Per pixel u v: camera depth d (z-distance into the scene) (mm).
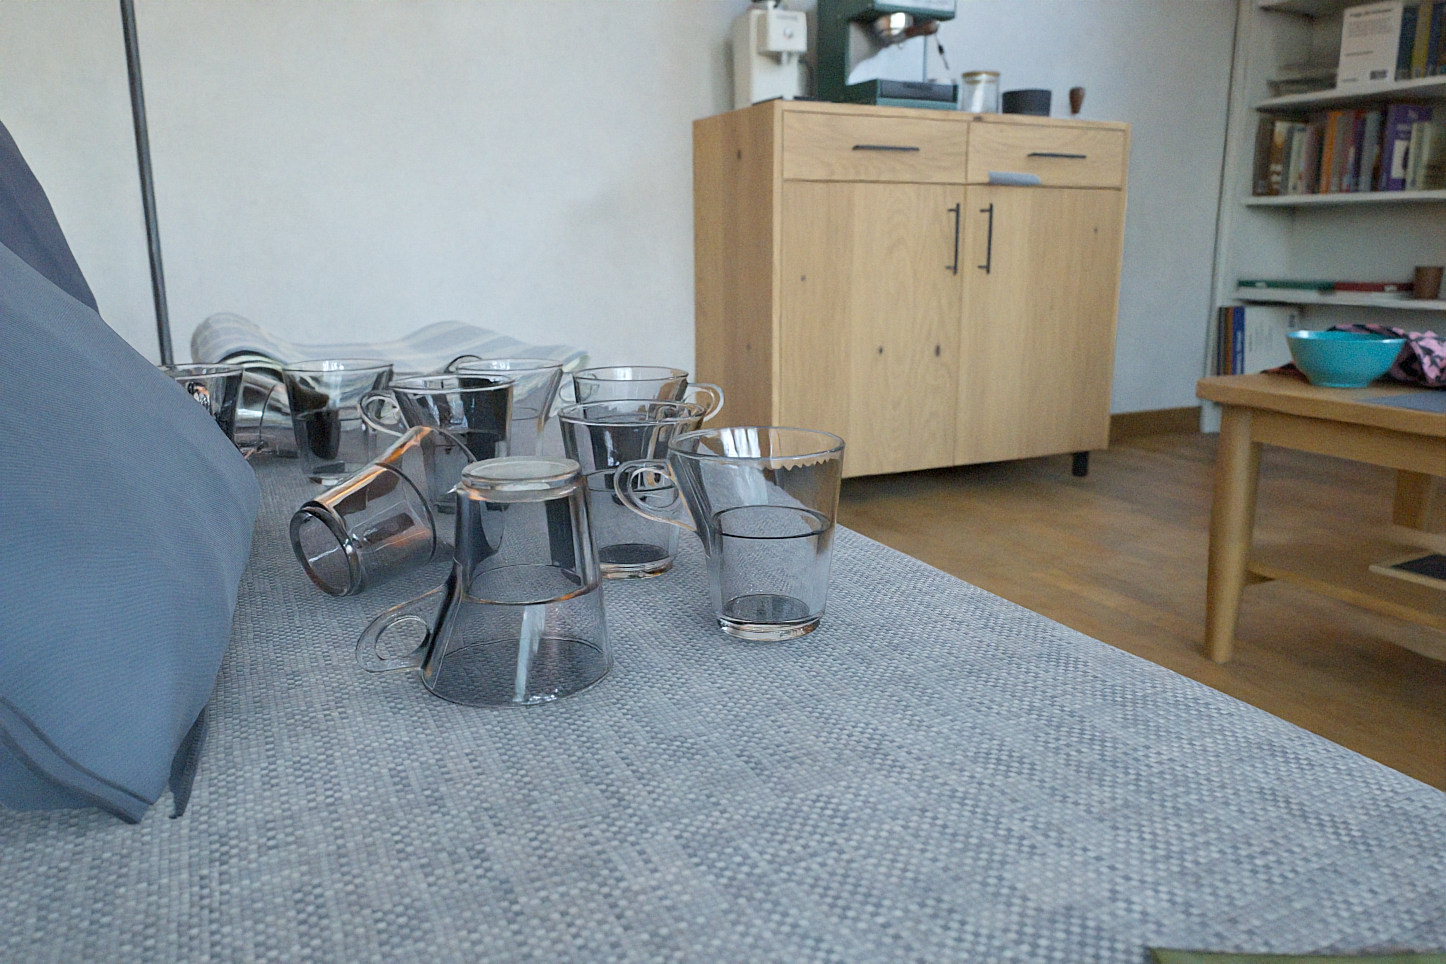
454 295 2405
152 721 364
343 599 566
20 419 389
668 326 2644
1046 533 2284
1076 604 1836
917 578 595
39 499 368
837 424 2416
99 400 443
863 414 2441
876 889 309
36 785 350
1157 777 370
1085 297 2658
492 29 2325
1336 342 1389
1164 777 370
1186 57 3191
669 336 2650
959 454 2585
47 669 346
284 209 2219
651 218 2569
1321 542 1631
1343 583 1435
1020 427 2651
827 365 2374
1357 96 2999
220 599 419
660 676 464
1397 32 2908
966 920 294
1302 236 3423
